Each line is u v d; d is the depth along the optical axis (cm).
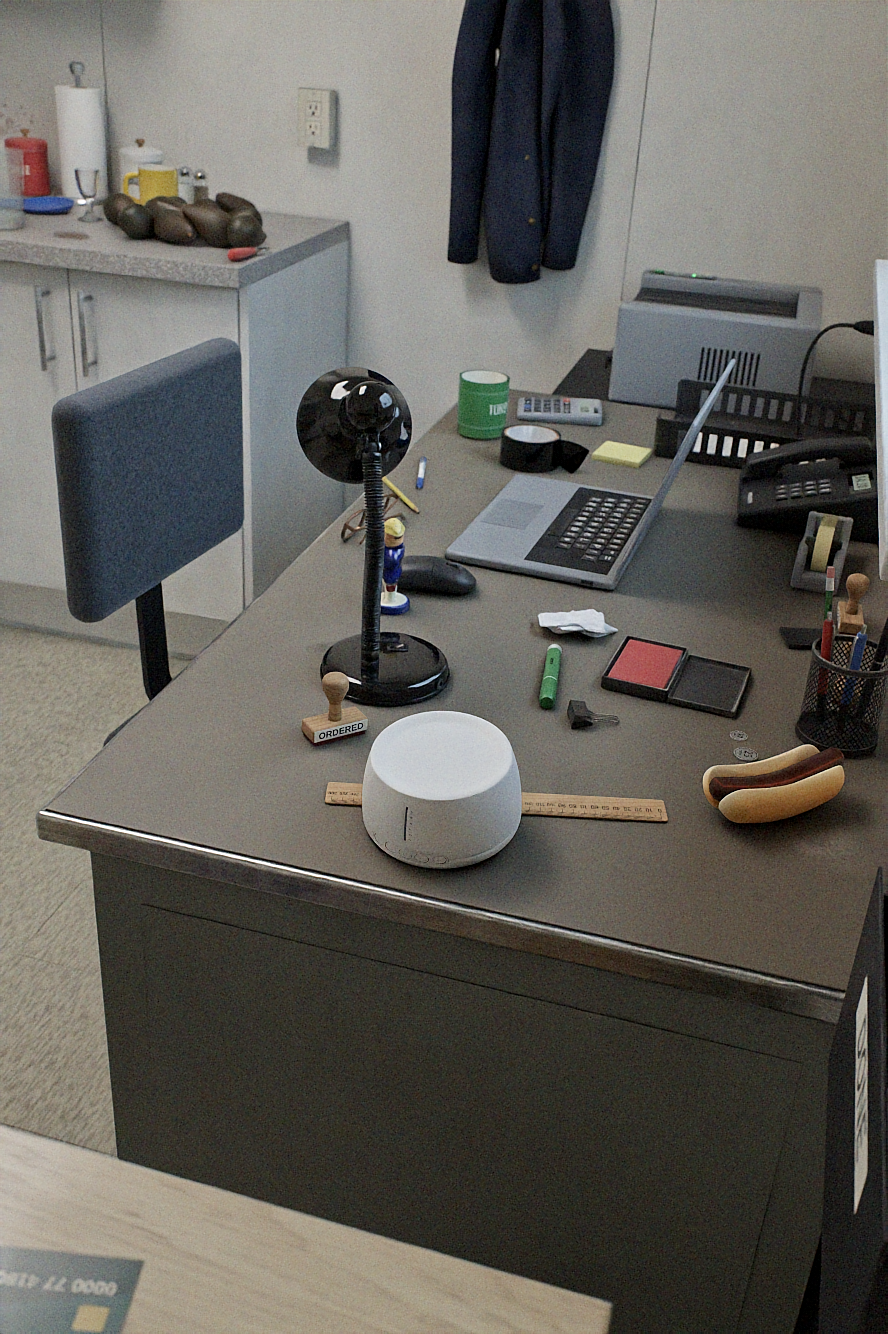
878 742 132.7
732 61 256.0
